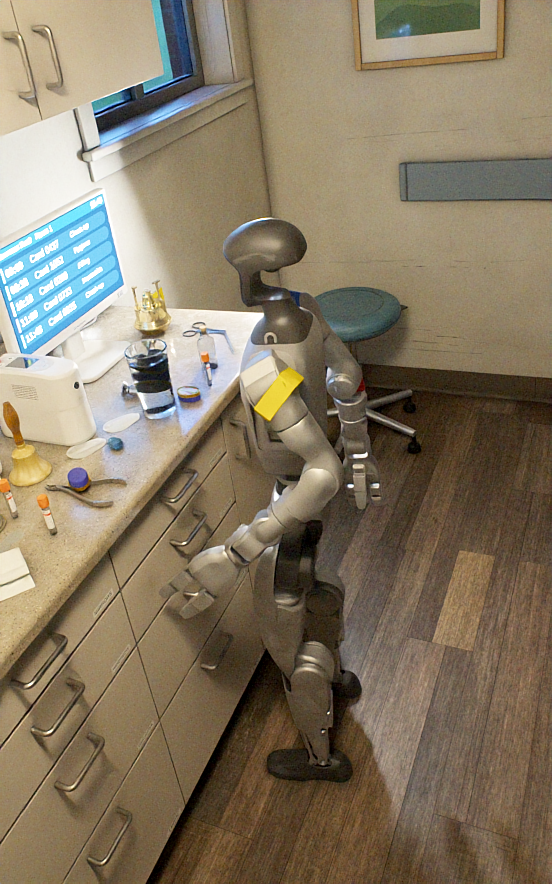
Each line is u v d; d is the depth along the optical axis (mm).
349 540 2547
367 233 3045
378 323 2682
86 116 2014
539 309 2922
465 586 2301
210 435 1652
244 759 1909
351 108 2820
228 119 2752
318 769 1816
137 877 1546
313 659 1645
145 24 1671
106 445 1535
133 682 1460
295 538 1511
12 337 1625
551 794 1728
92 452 1517
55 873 1290
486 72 2580
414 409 3163
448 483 2732
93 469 1467
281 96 2902
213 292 2774
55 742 1255
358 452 1715
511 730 1877
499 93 2597
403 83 2704
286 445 1299
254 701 2053
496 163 2689
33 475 1453
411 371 3280
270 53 2837
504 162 2677
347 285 3198
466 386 3211
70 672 1274
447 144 2749
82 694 1312
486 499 2629
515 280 2902
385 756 1864
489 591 2271
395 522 2592
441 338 3149
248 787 1844
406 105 2737
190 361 1806
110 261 1912
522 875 1592
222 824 1774
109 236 1898
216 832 1760
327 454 1293
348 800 1782
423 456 2892
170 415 1602
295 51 2797
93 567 1270
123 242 2242
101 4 1529
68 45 1453
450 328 3110
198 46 2740
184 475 1564
